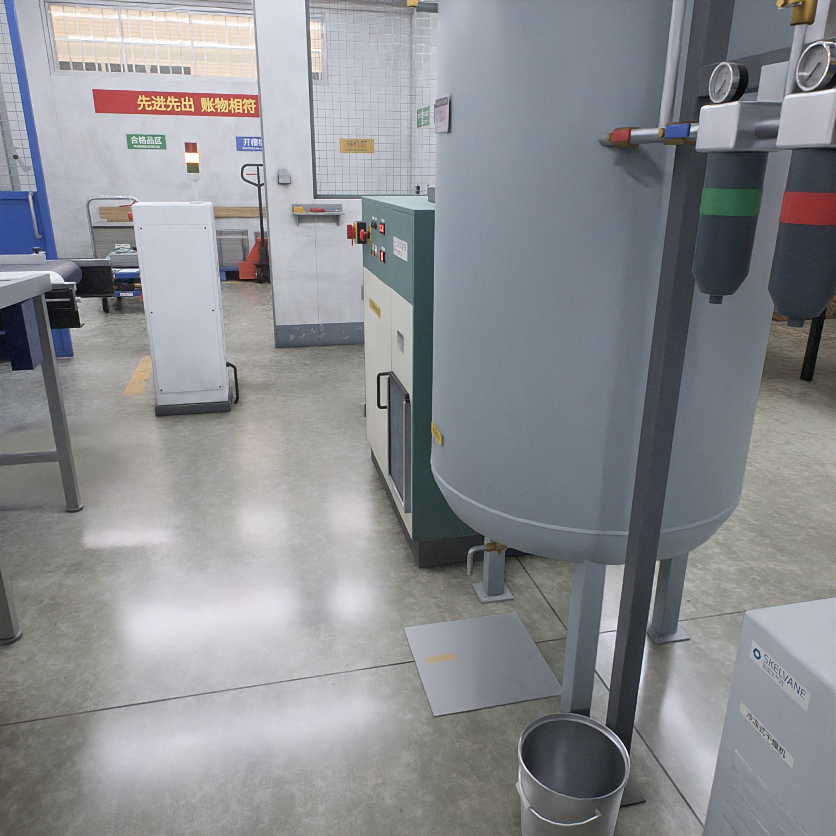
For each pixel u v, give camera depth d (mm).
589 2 1069
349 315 4960
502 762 1503
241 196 8423
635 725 1607
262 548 2334
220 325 3489
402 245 2020
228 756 1512
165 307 3396
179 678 1740
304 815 1377
